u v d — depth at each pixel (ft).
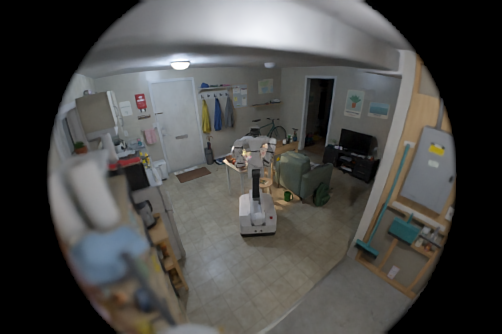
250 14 1.534
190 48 1.756
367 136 11.801
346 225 8.849
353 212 9.678
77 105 4.725
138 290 2.353
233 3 1.406
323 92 22.098
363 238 6.468
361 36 2.629
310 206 10.285
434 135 3.558
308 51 2.198
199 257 7.485
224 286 6.362
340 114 13.532
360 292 5.858
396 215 5.463
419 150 3.957
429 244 4.518
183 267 7.050
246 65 12.603
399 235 5.146
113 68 6.589
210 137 15.319
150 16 1.113
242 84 15.115
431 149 3.705
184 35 1.312
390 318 4.820
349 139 12.973
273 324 5.184
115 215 2.237
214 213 9.967
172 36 1.267
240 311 5.577
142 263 2.545
